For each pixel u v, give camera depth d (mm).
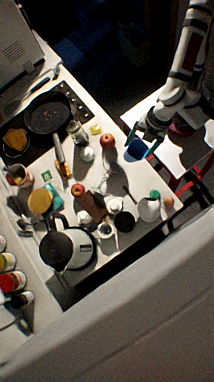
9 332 612
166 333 174
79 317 251
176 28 1487
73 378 177
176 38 1567
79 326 189
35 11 1928
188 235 310
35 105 1084
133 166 954
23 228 857
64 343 185
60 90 1098
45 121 1065
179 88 473
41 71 1183
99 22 2299
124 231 844
